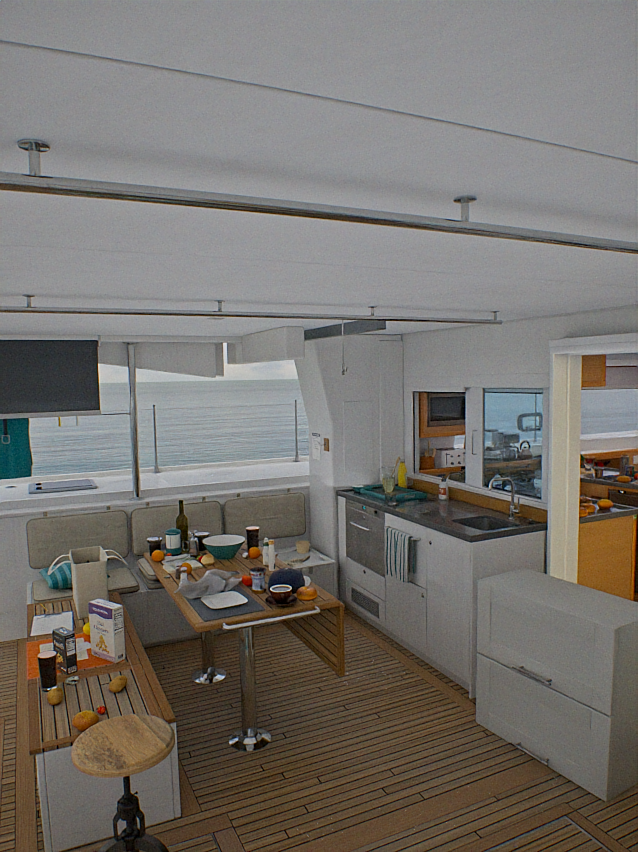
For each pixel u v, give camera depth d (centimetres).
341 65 66.2
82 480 507.9
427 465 527.1
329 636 307.5
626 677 253.7
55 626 341.3
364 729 314.6
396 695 348.3
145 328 395.4
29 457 431.9
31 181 85.1
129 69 65.8
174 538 371.3
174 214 125.5
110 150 89.4
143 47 61.4
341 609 295.8
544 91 72.7
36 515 431.6
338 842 235.8
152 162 94.9
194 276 201.6
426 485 467.3
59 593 392.4
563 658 269.5
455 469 529.2
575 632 262.8
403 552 386.5
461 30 59.4
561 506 351.7
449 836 237.5
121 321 345.9
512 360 385.6
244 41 60.9
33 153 85.3
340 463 480.3
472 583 336.6
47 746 227.2
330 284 225.1
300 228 139.8
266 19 57.1
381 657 396.9
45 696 264.6
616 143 89.4
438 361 454.8
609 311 318.9
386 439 494.6
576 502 353.3
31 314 299.3
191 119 79.4
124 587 405.8
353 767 283.2
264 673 377.9
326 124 82.0
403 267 192.3
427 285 231.3
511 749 293.7
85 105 74.2
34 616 356.2
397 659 393.5
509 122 81.9
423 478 480.1
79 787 232.9
